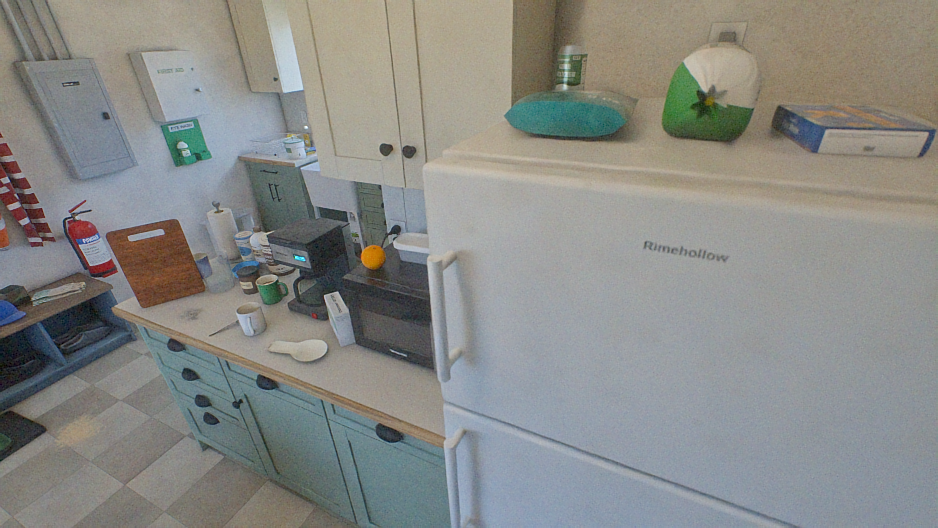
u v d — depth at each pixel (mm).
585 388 645
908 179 460
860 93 908
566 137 687
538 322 626
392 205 1624
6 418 2370
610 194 493
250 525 1812
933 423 455
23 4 2442
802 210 419
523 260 588
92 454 2150
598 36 1071
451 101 1000
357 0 986
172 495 1943
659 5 989
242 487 1967
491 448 818
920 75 857
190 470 2053
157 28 3067
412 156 1078
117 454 2145
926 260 394
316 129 1209
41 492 1975
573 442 711
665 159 557
